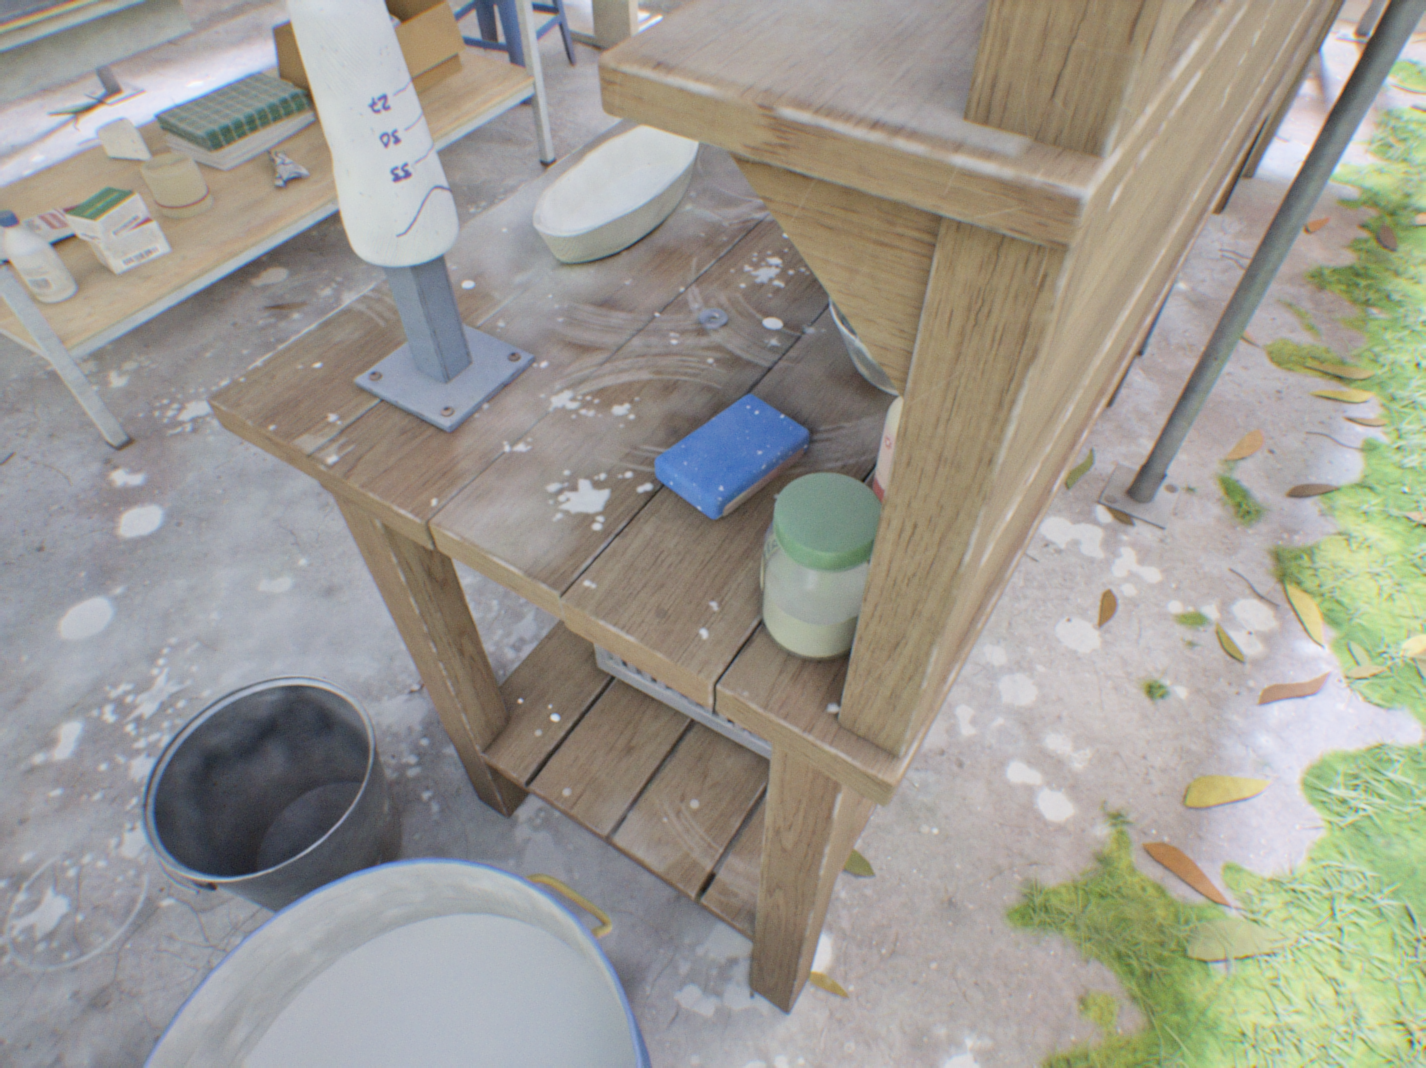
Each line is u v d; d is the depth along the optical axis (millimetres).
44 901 1337
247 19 3458
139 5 1757
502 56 3239
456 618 1048
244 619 1663
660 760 1230
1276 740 1482
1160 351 2127
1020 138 268
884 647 480
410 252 657
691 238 926
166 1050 870
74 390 1828
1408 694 1536
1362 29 3181
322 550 1768
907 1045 1204
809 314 841
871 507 536
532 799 1424
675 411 756
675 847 1150
